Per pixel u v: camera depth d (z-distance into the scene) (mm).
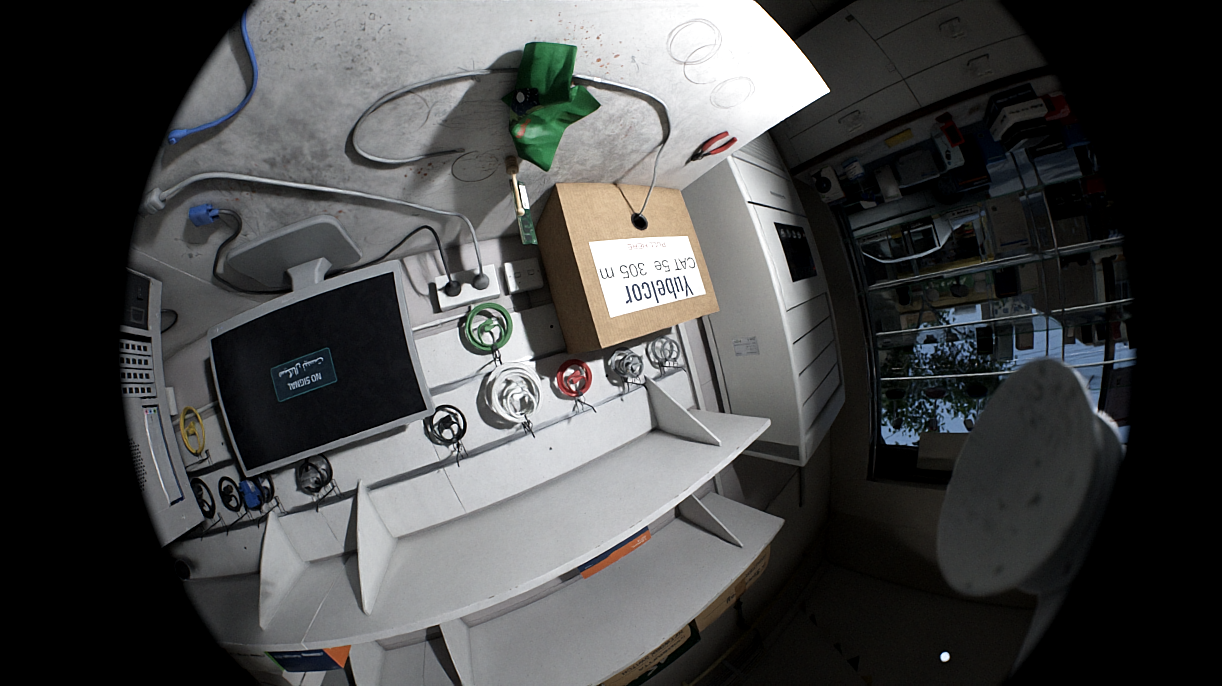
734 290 739
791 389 658
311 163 137
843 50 473
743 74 244
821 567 1595
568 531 406
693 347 893
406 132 194
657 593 508
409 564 314
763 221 636
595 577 606
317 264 277
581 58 193
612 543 366
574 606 504
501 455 545
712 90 279
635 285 523
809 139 811
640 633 396
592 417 670
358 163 189
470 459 507
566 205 462
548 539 390
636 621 433
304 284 262
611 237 506
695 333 904
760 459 1064
